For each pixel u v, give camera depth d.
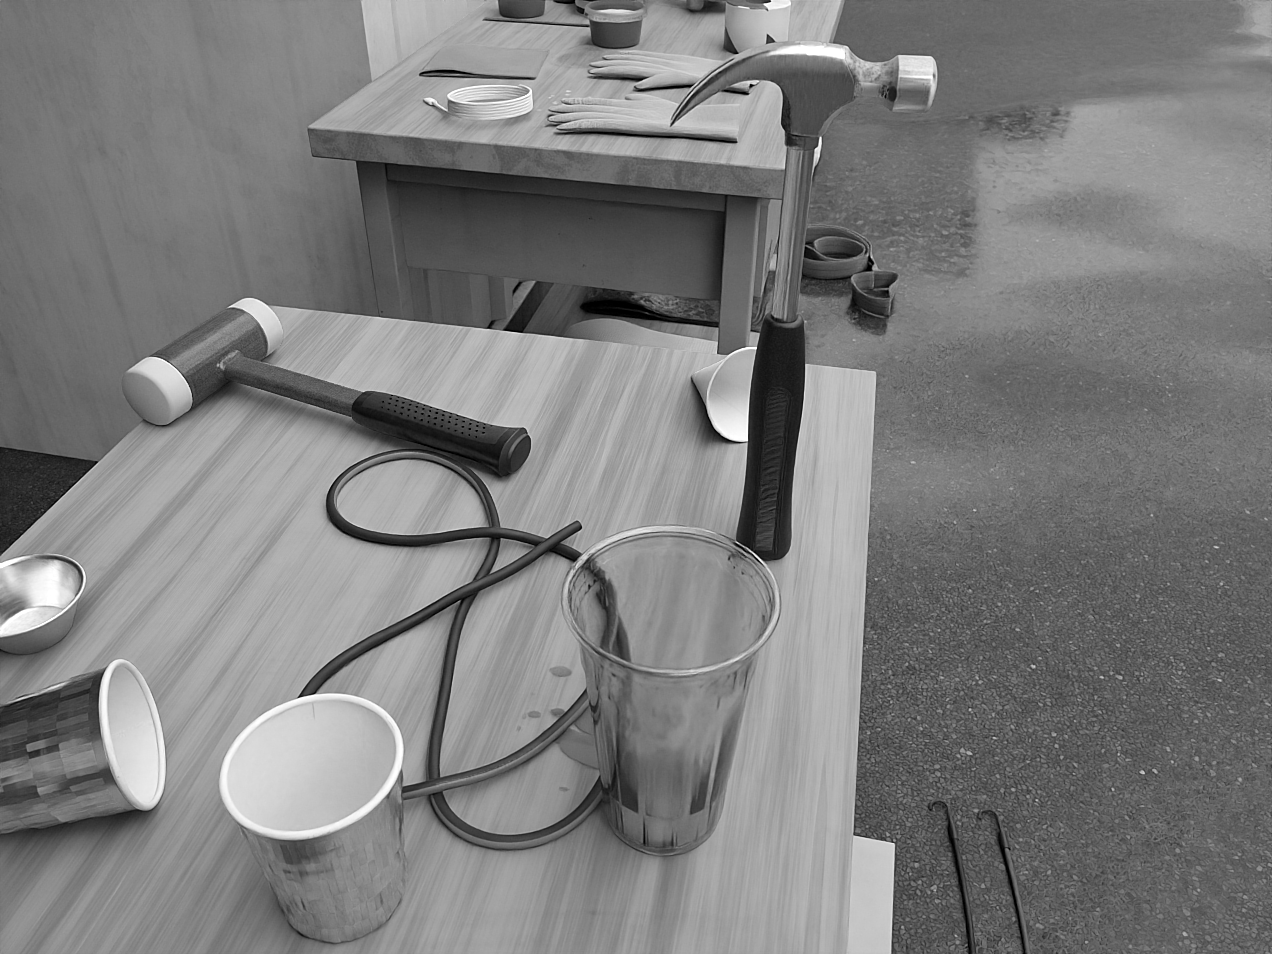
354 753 0.510
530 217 1.462
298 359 0.924
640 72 1.532
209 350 0.849
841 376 0.908
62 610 0.628
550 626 0.665
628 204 1.420
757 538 0.703
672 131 1.343
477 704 0.614
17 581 0.666
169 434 0.831
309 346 0.942
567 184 1.391
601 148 1.320
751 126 1.390
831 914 0.511
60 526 0.740
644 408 0.866
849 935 1.272
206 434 0.831
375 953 0.493
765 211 1.401
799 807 0.559
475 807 0.558
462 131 1.366
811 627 0.666
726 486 0.783
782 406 0.644
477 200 1.465
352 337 0.956
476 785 0.569
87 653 0.644
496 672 0.634
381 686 0.624
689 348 2.138
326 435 0.831
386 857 0.478
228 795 0.448
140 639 0.653
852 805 0.561
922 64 0.527
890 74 0.529
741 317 1.441
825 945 0.498
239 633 0.658
